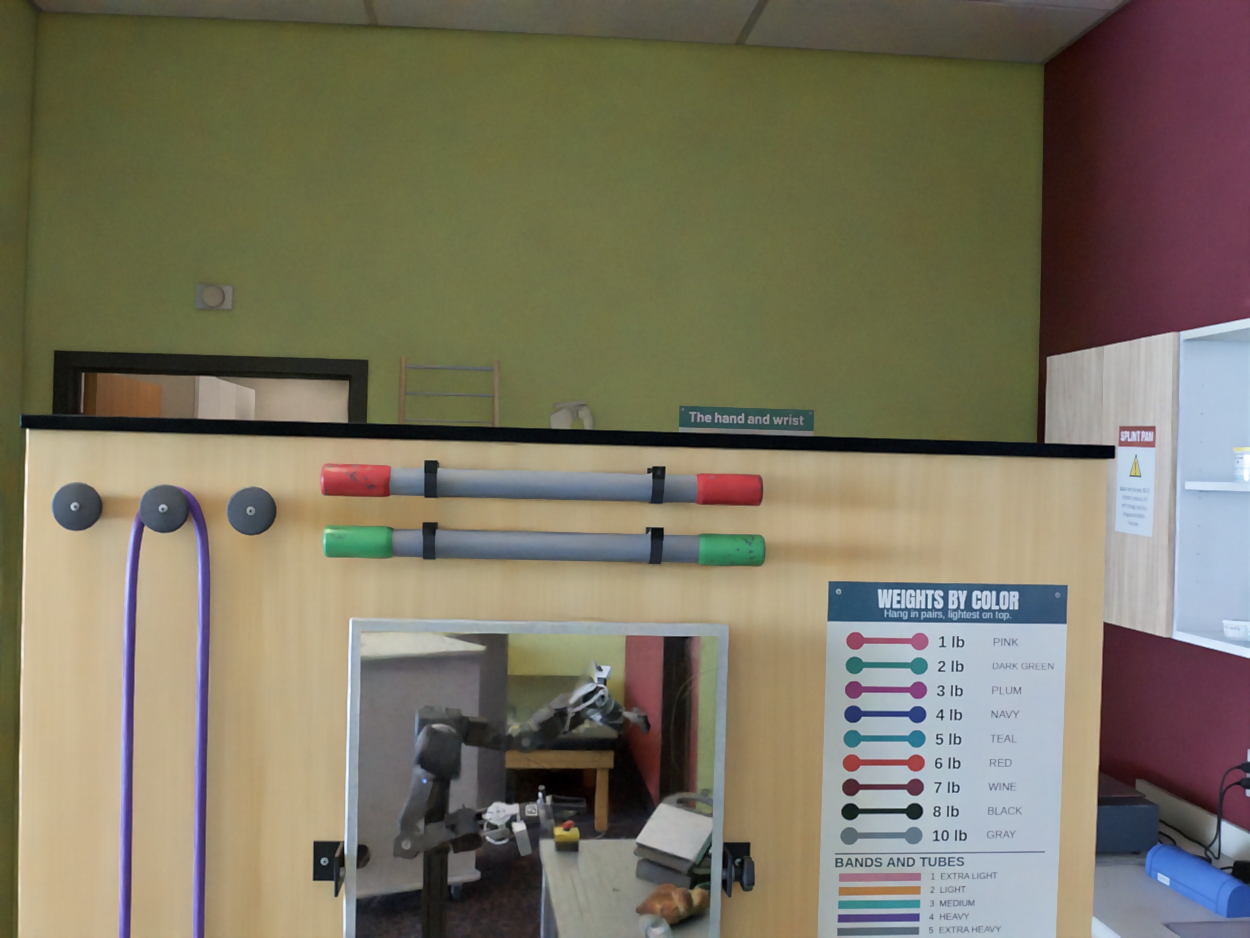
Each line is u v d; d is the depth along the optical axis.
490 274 4.636
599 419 4.670
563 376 4.659
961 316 4.790
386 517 1.515
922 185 4.777
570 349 4.661
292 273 4.573
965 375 4.791
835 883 1.561
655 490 1.488
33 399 4.493
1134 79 4.106
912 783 1.570
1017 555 1.583
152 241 4.530
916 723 1.570
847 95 4.752
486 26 4.564
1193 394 3.158
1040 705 1.584
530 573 1.530
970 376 4.793
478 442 1.525
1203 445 3.160
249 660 1.501
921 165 4.777
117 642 1.487
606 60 4.673
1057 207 4.679
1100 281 4.324
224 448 1.498
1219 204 3.595
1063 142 4.637
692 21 4.460
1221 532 3.164
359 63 4.594
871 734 1.565
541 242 4.652
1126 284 4.139
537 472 1.489
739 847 1.548
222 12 4.465
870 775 1.565
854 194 4.754
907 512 1.570
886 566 1.568
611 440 1.526
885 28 4.473
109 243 4.516
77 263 4.506
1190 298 3.743
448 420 4.437
